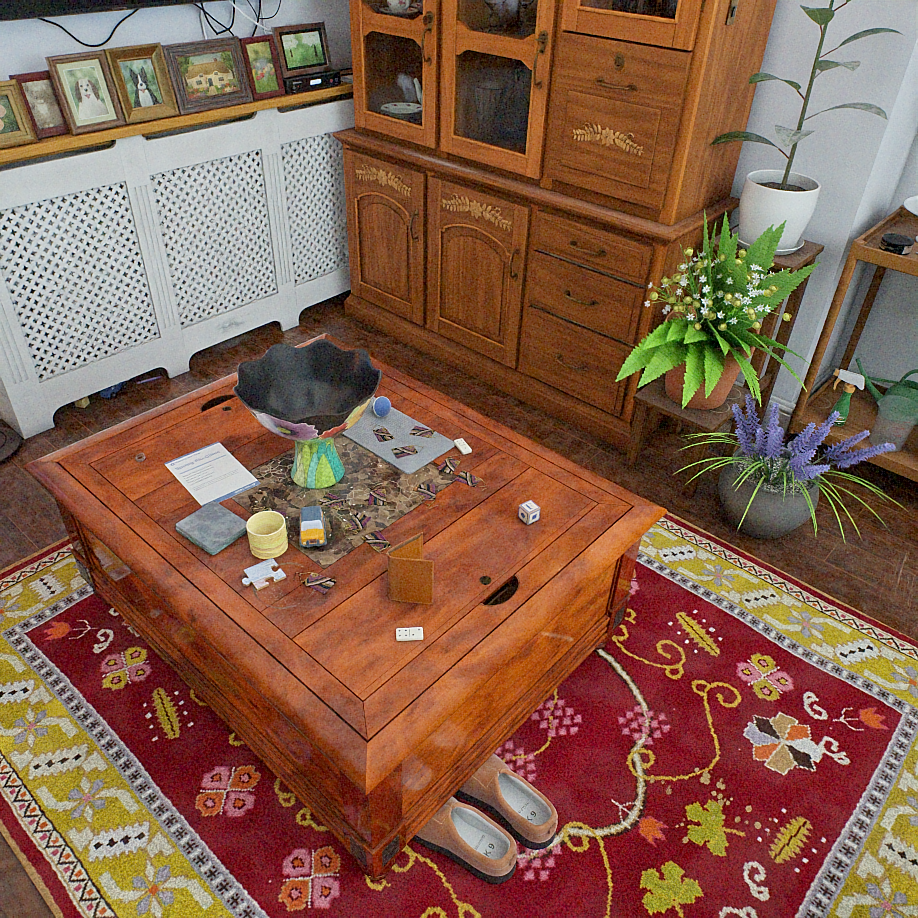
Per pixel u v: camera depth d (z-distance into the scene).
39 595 2.053
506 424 2.762
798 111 2.263
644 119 2.140
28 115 2.212
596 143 2.270
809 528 2.364
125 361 2.769
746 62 2.176
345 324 3.328
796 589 2.148
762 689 1.880
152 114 2.466
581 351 2.590
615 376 2.539
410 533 1.610
